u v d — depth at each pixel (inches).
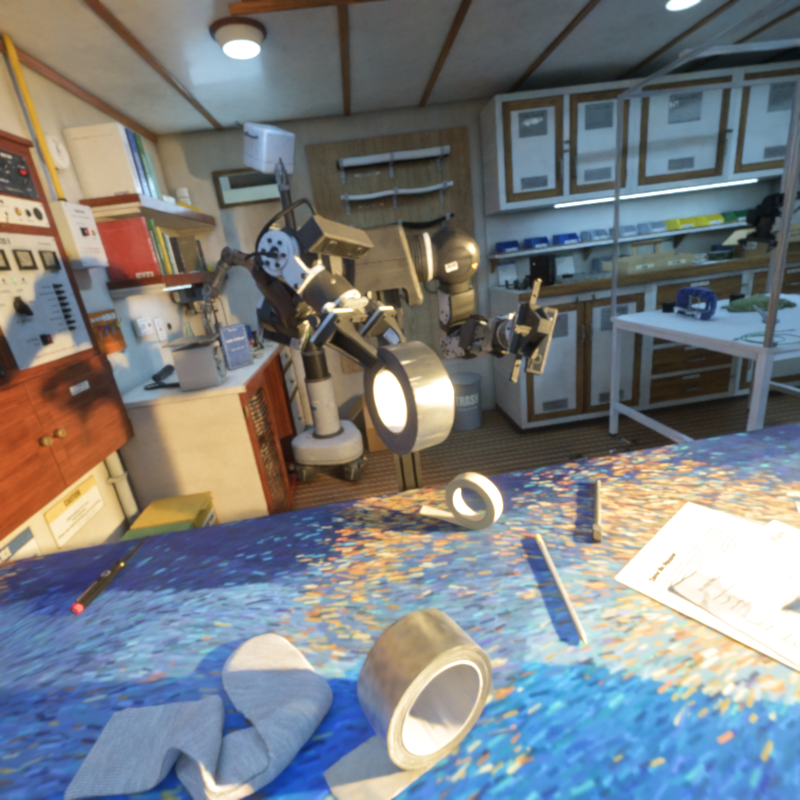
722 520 22.92
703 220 111.87
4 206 47.09
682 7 65.44
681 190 113.11
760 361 61.27
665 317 86.67
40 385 47.68
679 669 15.66
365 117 101.52
